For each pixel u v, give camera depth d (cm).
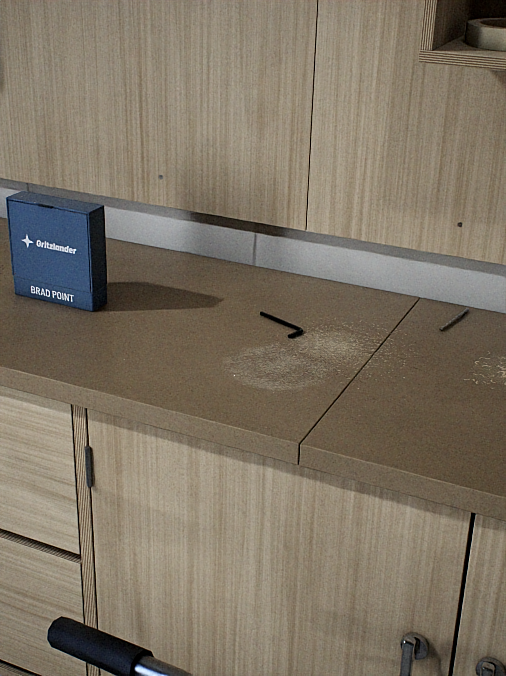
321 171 148.9
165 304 146.3
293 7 141.1
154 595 132.6
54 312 142.5
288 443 111.7
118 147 162.7
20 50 163.7
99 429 125.4
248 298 149.2
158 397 120.1
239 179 155.3
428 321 143.1
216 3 145.9
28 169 172.4
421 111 138.9
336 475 110.6
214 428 115.5
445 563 110.5
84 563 136.2
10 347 131.7
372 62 139.3
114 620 138.0
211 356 130.8
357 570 116.2
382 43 137.6
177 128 156.6
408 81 138.1
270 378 125.4
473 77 134.1
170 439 120.9
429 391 123.4
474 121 136.3
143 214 167.8
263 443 113.3
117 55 156.3
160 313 143.2
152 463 123.7
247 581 124.4
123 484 127.3
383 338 137.4
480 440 112.8
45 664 148.4
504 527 105.5
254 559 122.5
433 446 111.3
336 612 120.1
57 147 167.9
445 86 136.2
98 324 139.1
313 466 111.5
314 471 113.4
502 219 139.8
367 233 149.5
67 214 138.1
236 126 152.1
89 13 155.6
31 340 133.8
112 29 154.9
